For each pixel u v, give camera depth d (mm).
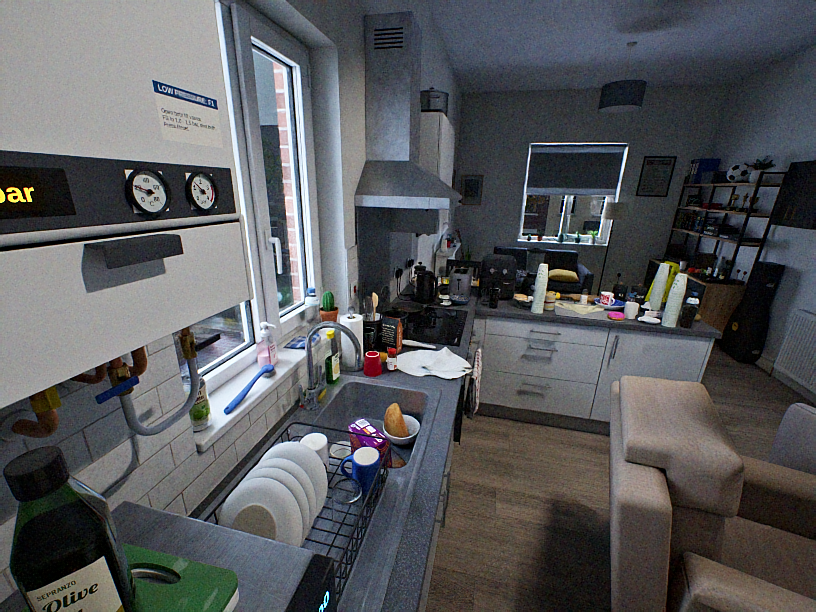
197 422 926
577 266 5593
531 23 3148
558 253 5552
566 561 1721
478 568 1680
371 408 1541
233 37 1062
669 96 4894
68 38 323
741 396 3168
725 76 4434
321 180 1632
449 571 1664
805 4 2729
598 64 4122
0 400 301
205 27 464
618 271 5734
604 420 2530
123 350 400
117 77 366
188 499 895
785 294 3511
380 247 2210
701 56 3809
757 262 3683
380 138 1812
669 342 2263
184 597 439
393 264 2560
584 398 2514
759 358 3712
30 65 299
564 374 2494
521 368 2556
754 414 2913
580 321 2334
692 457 1053
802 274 3342
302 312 1578
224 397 1095
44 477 272
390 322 1760
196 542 529
